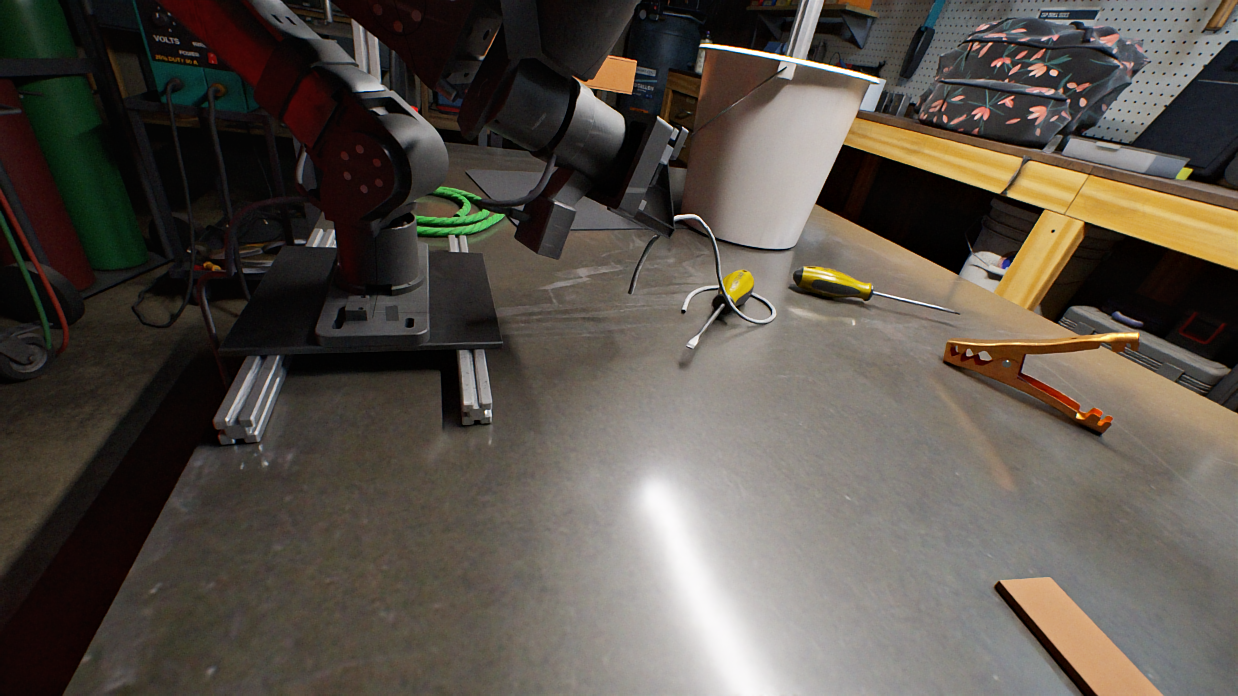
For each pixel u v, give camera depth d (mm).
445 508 282
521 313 491
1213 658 282
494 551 264
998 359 516
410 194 358
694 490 326
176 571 228
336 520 264
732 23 3417
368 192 349
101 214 1616
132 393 1301
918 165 1417
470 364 376
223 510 258
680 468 342
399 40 297
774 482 345
